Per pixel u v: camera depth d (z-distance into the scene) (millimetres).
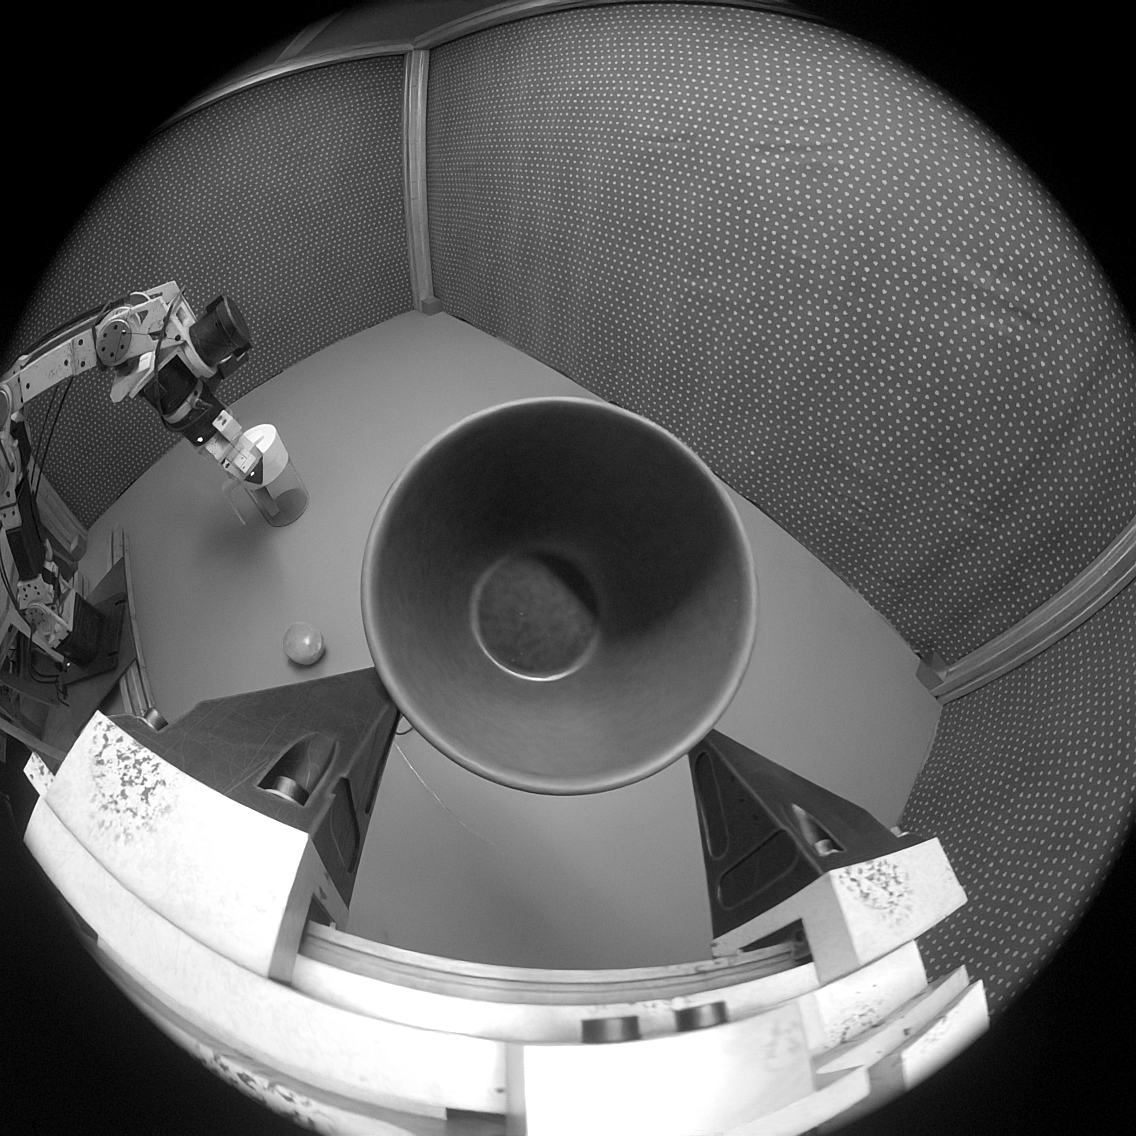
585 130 344
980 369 241
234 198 328
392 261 725
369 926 283
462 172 520
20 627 303
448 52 258
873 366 347
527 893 328
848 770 408
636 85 243
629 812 379
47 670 839
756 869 66
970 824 243
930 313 252
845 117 144
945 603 423
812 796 78
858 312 319
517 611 145
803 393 438
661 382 594
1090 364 105
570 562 152
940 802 319
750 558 97
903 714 447
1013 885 121
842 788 396
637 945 303
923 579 441
